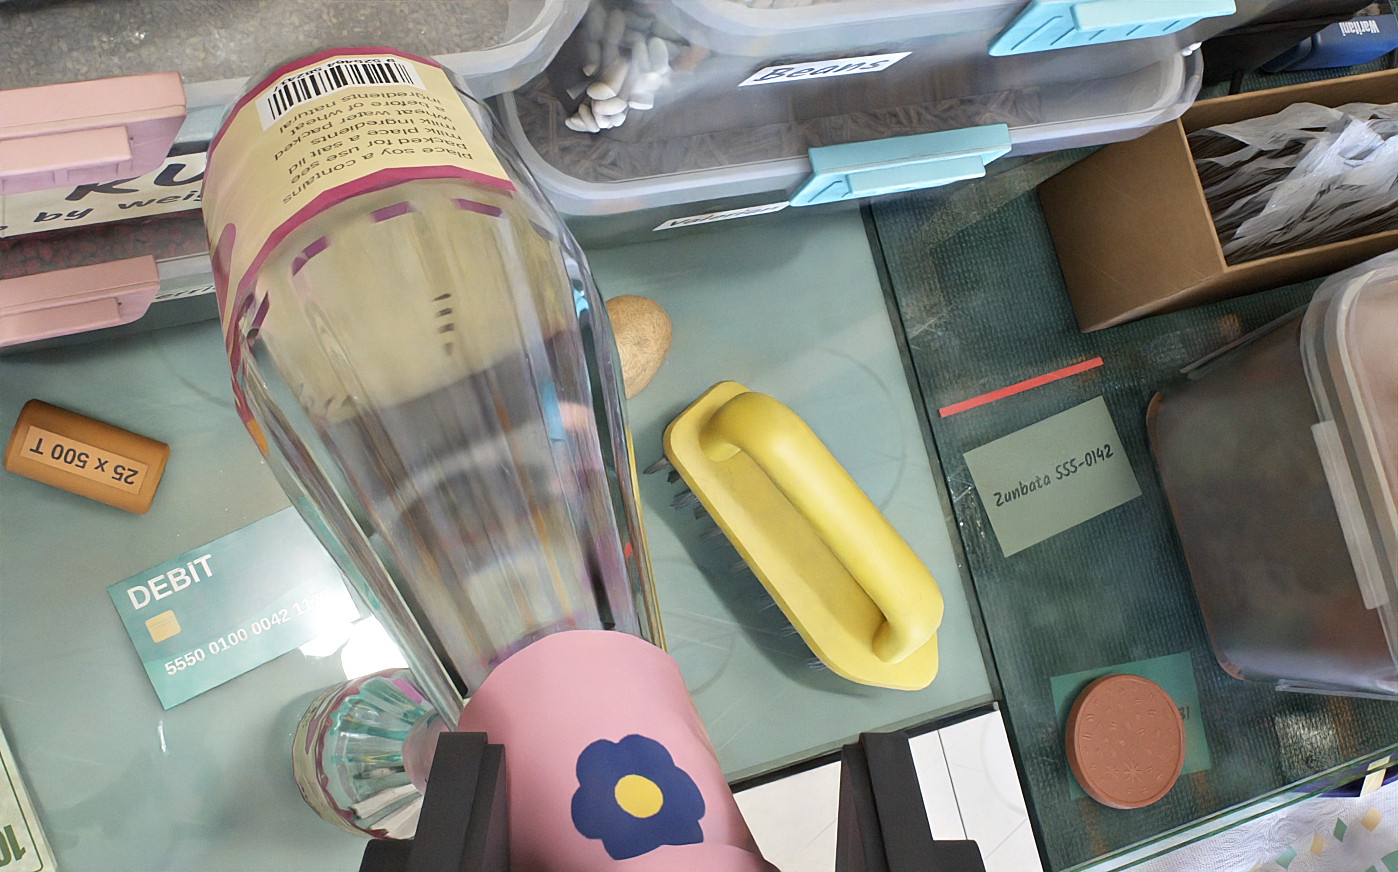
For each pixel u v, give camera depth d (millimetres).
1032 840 768
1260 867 1391
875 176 617
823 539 675
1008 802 767
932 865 160
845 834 181
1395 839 1468
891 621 680
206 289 585
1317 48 876
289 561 671
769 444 665
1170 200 744
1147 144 750
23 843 614
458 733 183
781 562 708
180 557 656
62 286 505
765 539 707
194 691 649
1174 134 732
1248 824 1371
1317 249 744
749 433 667
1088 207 800
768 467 667
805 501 668
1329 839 1438
